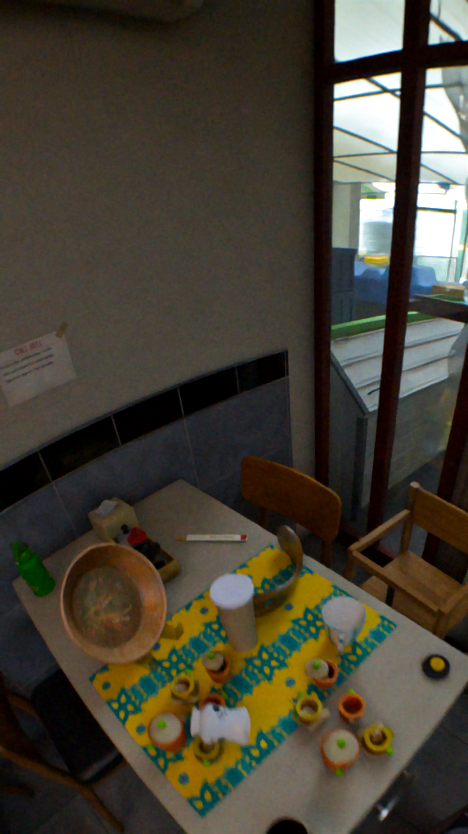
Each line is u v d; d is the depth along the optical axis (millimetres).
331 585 1082
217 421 1423
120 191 699
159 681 885
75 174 593
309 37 620
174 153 710
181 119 646
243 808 709
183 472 1435
